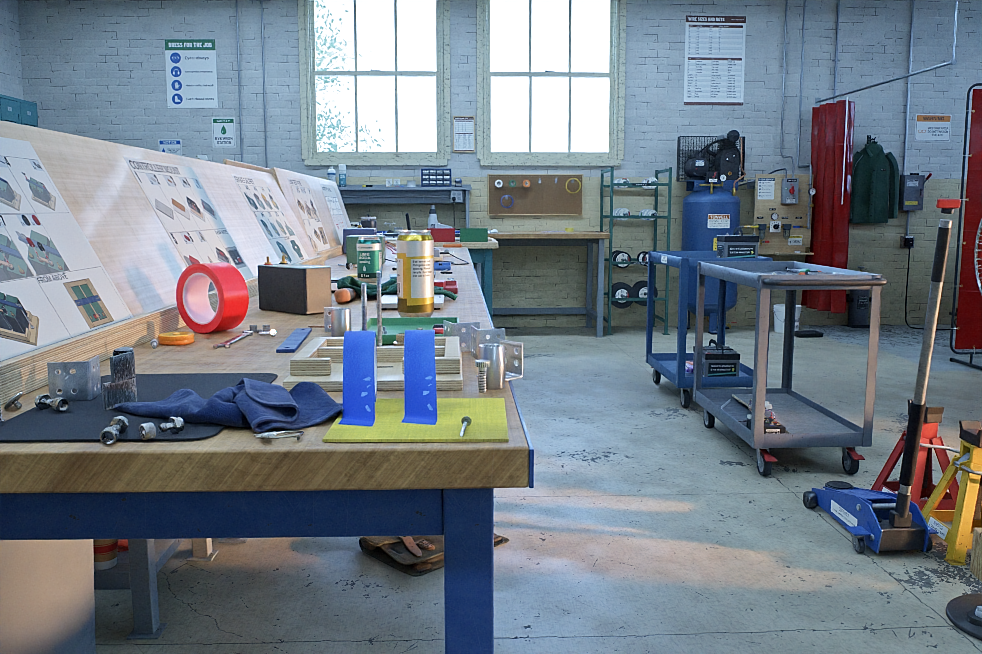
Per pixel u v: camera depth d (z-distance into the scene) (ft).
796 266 13.952
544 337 24.294
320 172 25.586
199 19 24.825
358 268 7.499
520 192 25.828
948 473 9.123
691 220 24.824
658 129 25.827
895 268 26.736
